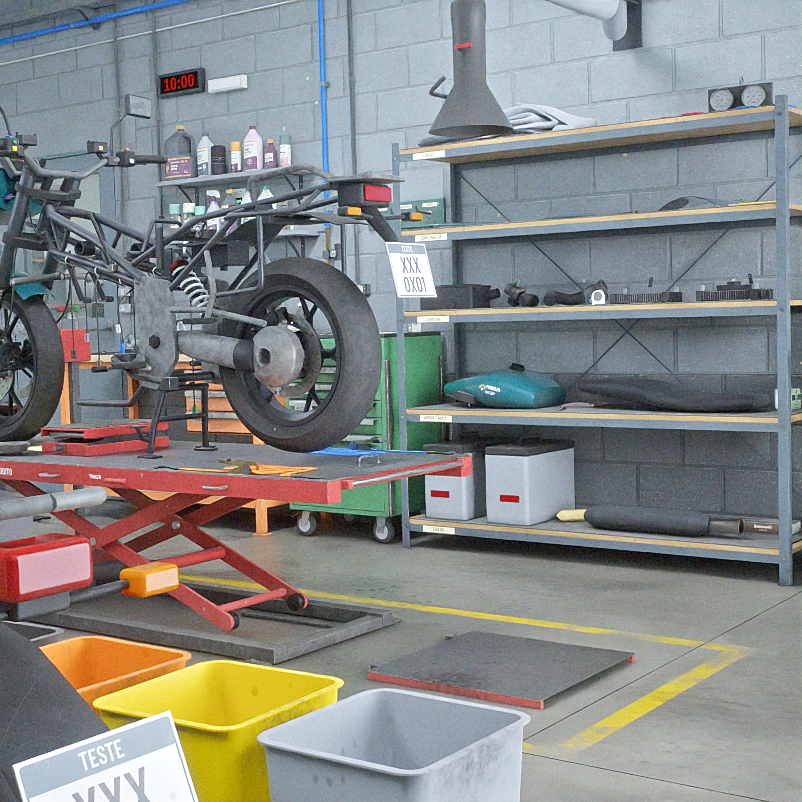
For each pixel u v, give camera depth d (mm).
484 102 3886
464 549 5923
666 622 4429
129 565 4533
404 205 6469
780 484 4938
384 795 1793
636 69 5719
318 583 5248
